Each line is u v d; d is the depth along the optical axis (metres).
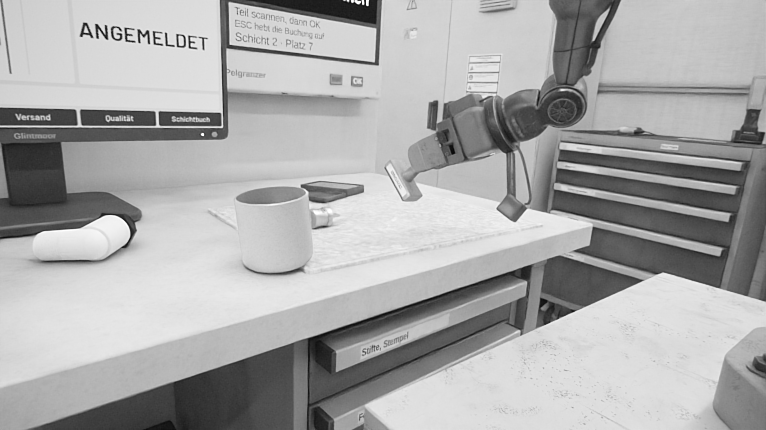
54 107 0.642
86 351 0.346
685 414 0.367
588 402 0.376
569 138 2.133
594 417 0.358
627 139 1.945
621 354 0.453
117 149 0.869
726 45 2.059
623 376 0.415
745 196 1.668
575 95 0.489
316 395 0.579
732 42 2.042
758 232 1.902
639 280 1.976
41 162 0.689
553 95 0.495
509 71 2.260
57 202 0.706
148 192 0.881
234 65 0.917
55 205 0.688
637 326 0.515
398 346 0.608
